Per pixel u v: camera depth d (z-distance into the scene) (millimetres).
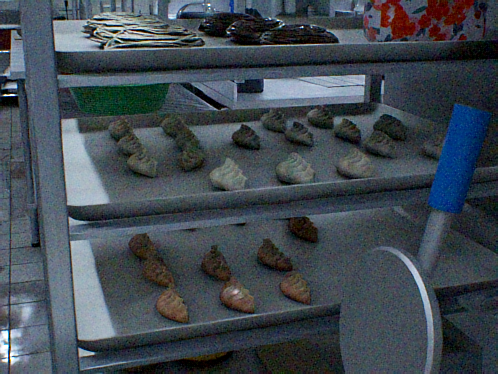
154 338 770
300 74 712
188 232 1109
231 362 1024
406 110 1281
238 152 986
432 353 506
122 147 960
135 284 922
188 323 820
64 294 673
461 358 774
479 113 524
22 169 4611
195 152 904
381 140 974
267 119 1121
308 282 931
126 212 718
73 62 657
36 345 2430
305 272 963
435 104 1189
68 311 680
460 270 973
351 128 1057
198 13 4259
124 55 668
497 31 933
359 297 605
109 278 939
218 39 992
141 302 871
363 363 590
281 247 1050
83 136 1077
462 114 529
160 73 677
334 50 736
